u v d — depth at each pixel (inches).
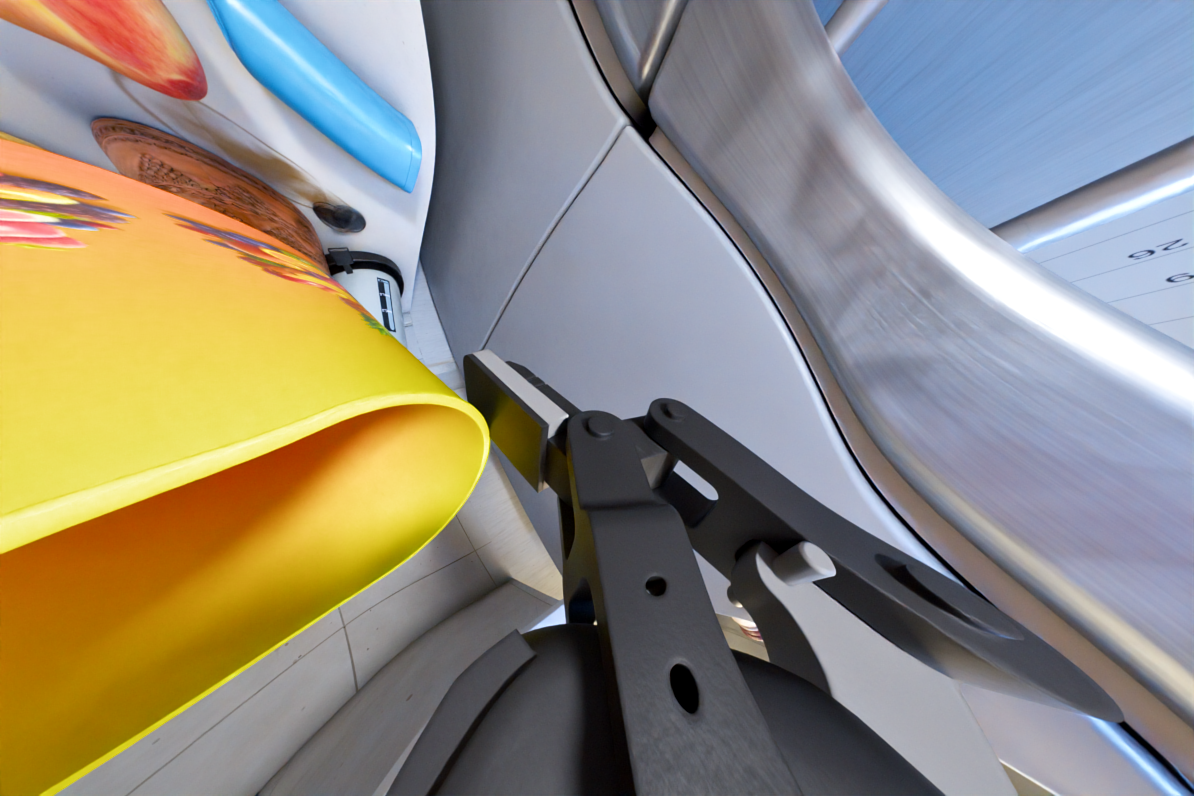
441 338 24.33
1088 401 3.69
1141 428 3.63
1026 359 3.76
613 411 11.04
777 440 6.47
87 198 2.21
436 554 20.96
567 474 2.11
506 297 14.32
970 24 16.73
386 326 14.59
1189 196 15.01
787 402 6.02
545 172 9.43
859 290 4.35
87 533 2.01
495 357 2.76
